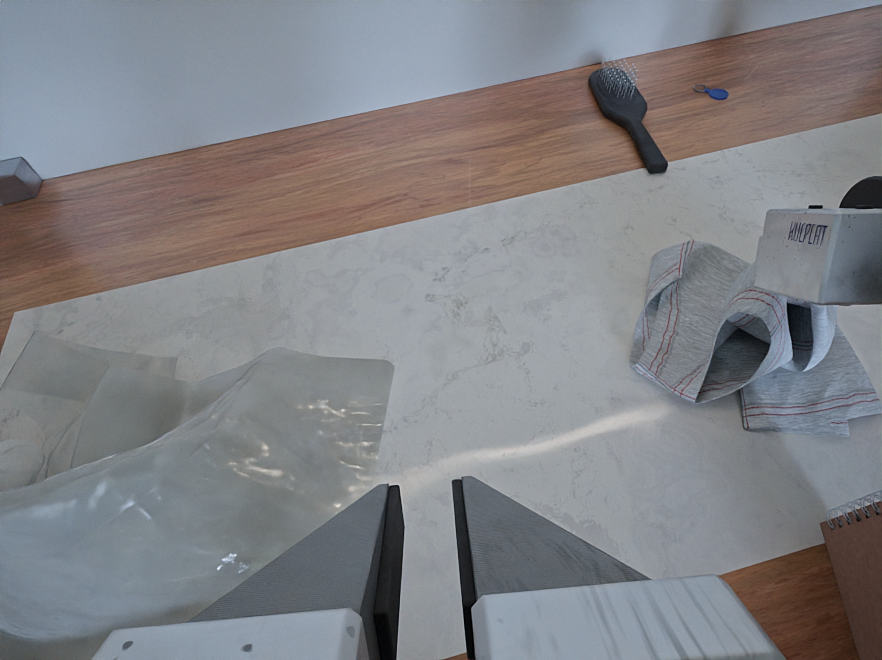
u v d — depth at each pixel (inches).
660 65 26.01
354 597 2.30
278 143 24.52
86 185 23.70
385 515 3.27
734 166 20.88
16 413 16.46
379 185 22.02
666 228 19.10
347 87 24.26
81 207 22.74
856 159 20.56
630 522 13.04
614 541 12.80
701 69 25.49
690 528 12.84
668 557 12.49
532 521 2.85
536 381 15.67
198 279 19.43
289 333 17.53
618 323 16.71
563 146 22.64
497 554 2.55
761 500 13.10
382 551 2.93
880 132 21.44
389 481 14.16
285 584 2.45
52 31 19.56
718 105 23.56
